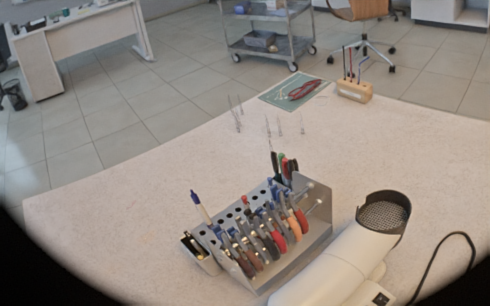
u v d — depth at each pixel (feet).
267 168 2.011
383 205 1.131
